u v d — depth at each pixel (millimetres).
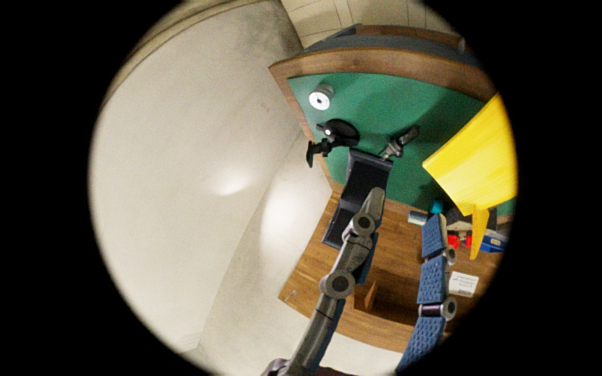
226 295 630
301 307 476
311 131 319
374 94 151
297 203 760
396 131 185
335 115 229
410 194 324
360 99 172
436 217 77
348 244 75
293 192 801
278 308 516
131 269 194
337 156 359
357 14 347
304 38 628
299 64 161
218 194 596
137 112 194
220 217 631
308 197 752
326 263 549
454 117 94
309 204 732
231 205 680
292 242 670
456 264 281
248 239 769
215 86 413
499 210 98
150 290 251
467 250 274
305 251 609
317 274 538
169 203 384
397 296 355
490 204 62
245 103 570
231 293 629
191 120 389
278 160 908
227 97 481
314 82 181
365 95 161
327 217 647
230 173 628
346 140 249
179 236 435
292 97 238
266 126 732
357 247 68
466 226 117
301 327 429
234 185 667
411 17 212
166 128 312
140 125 220
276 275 612
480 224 70
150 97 215
